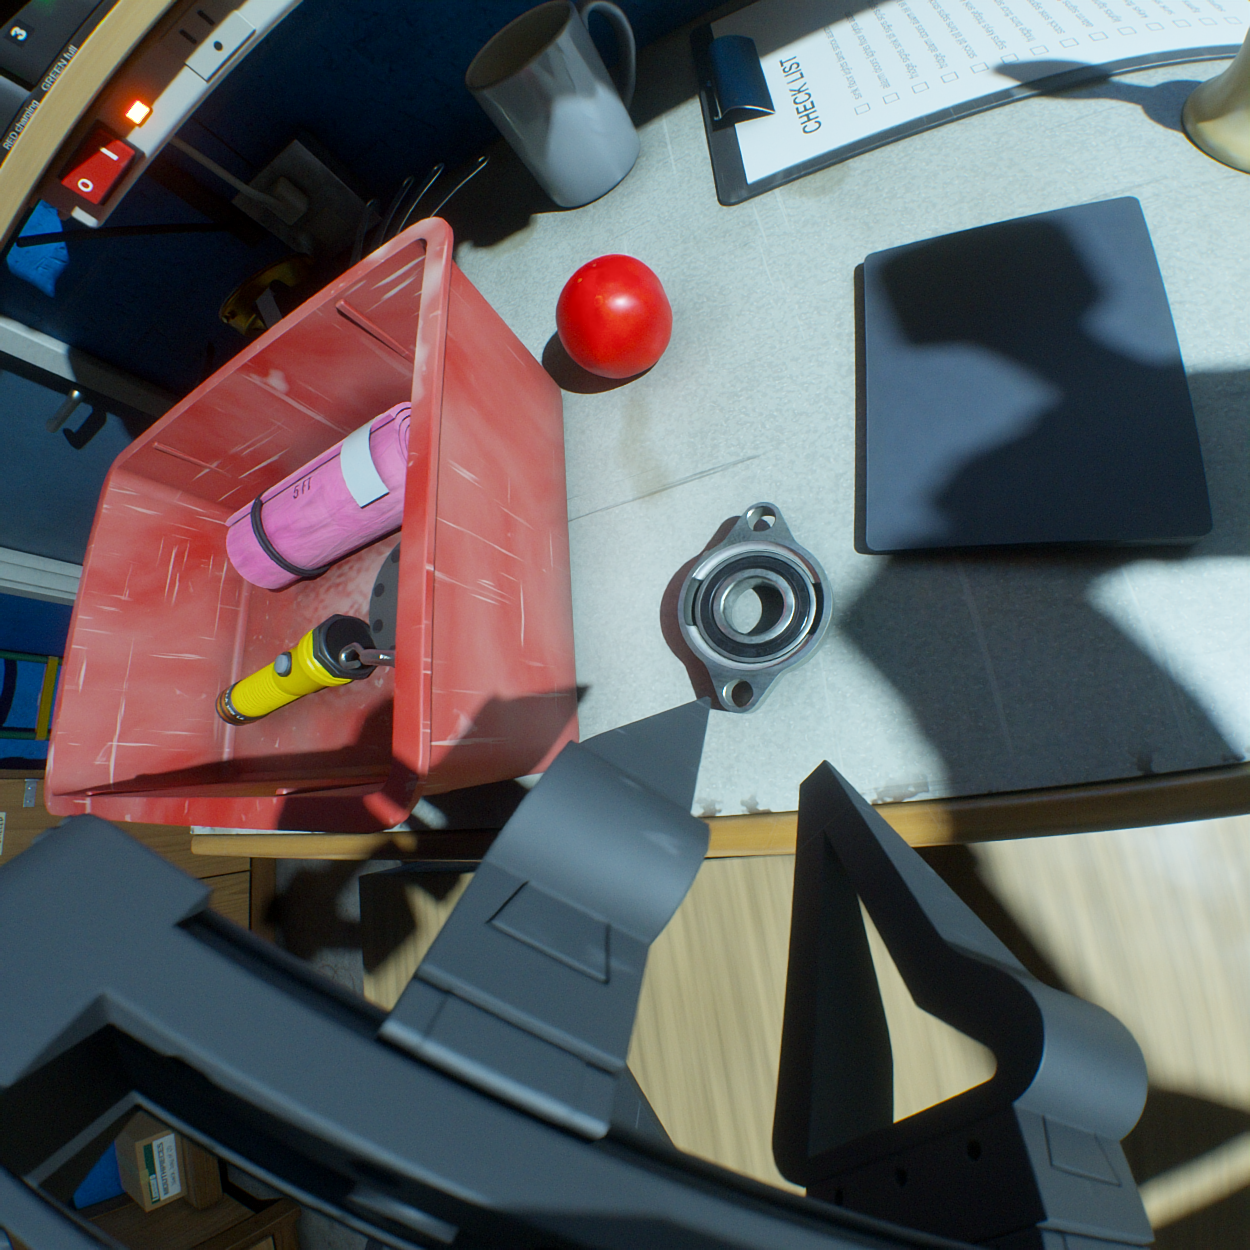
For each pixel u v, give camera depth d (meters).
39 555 1.135
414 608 0.160
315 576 0.381
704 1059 0.364
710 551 0.224
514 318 0.350
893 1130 0.062
